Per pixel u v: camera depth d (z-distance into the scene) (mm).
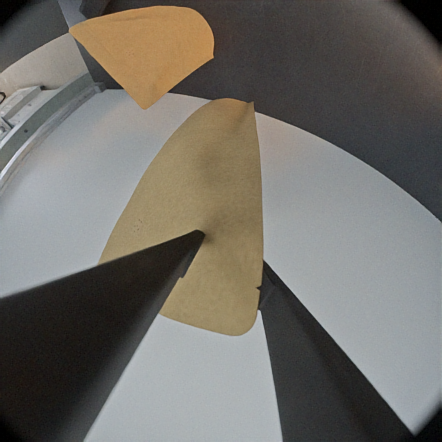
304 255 279
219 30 252
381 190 347
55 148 388
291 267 271
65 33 619
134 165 348
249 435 160
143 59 193
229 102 212
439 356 161
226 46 285
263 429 164
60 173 346
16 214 300
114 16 138
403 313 225
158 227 98
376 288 252
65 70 1086
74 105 462
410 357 182
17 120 1100
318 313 241
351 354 207
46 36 501
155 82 222
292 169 352
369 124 287
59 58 930
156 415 173
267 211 310
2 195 325
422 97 151
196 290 58
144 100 221
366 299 245
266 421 170
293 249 283
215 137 132
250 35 243
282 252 281
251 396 191
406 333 206
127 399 180
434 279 247
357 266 270
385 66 161
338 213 313
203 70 367
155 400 184
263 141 383
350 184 346
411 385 152
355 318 233
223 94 421
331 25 156
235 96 413
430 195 296
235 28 238
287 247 285
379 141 304
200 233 63
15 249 264
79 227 291
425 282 247
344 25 143
